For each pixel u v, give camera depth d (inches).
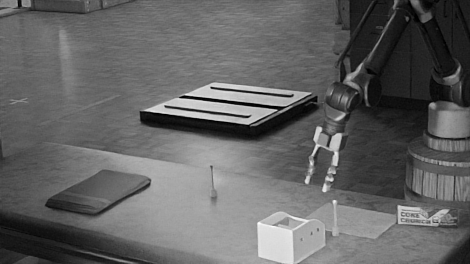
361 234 115.62
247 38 359.06
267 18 396.99
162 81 300.67
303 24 380.77
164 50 345.38
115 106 274.62
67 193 131.84
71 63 332.27
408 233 115.49
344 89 106.81
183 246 115.09
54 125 258.79
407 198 131.99
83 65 328.25
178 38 365.27
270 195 129.98
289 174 212.55
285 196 129.39
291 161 220.98
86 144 240.90
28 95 291.89
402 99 257.36
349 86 107.53
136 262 118.57
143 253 116.42
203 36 366.68
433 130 130.02
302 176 210.90
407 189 131.38
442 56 124.02
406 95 253.26
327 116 108.20
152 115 257.00
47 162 148.05
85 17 421.01
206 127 248.62
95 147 238.15
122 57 337.49
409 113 254.00
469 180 124.68
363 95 108.91
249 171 215.71
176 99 267.36
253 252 112.40
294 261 108.64
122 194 131.52
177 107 257.20
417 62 249.11
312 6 420.18
